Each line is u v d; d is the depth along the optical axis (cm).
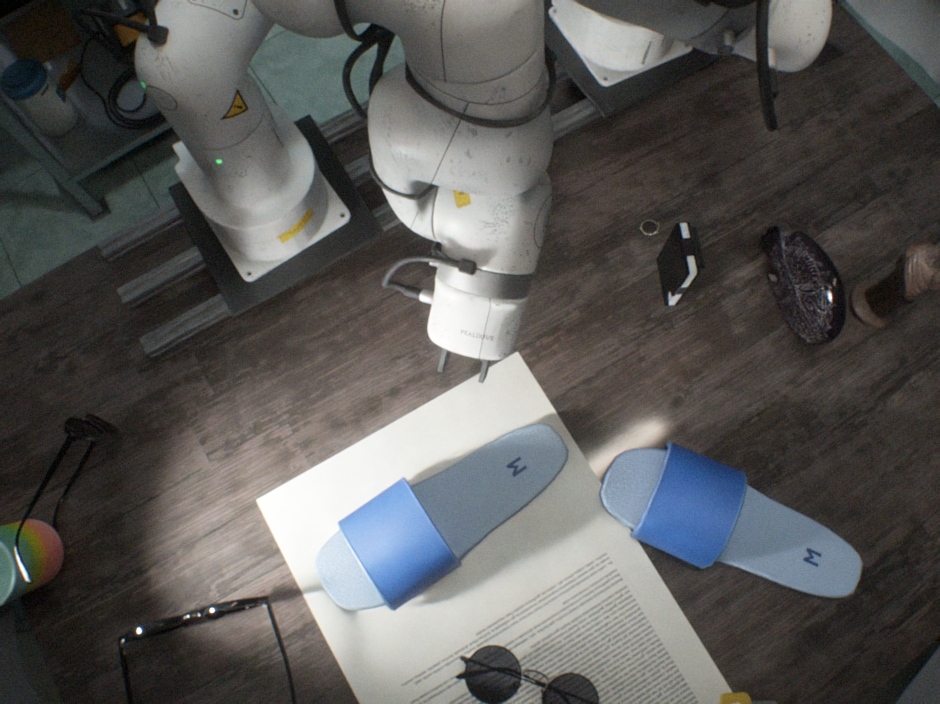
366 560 62.1
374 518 63.0
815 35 36.2
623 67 79.3
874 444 69.0
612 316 73.5
